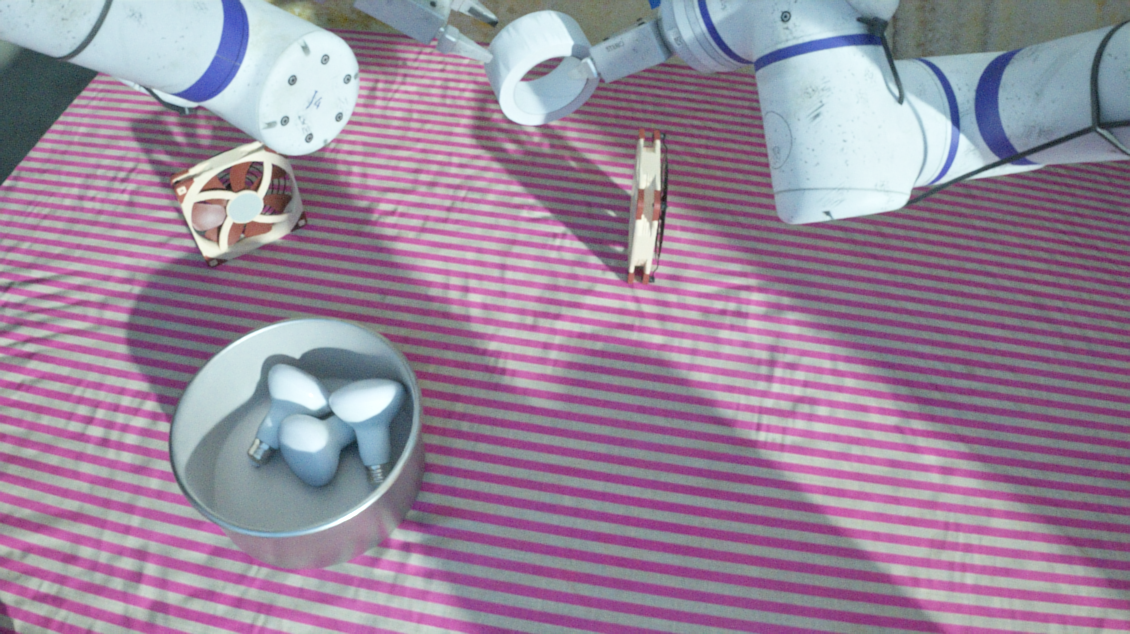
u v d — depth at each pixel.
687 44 0.630
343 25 1.341
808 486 0.821
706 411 0.876
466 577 0.751
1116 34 0.430
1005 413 0.882
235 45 0.536
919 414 0.879
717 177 1.121
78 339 0.912
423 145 1.148
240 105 0.568
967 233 1.068
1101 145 0.457
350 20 1.331
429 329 0.938
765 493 0.815
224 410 0.819
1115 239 1.073
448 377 0.896
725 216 1.071
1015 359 0.932
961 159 0.573
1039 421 0.876
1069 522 0.795
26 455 0.811
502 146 1.151
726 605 0.739
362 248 1.017
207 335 0.922
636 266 1.009
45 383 0.871
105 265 0.988
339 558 0.740
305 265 0.996
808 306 0.976
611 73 0.719
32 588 0.718
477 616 0.727
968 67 0.568
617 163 1.133
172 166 1.112
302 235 1.029
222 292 0.965
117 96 1.220
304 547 0.702
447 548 0.769
